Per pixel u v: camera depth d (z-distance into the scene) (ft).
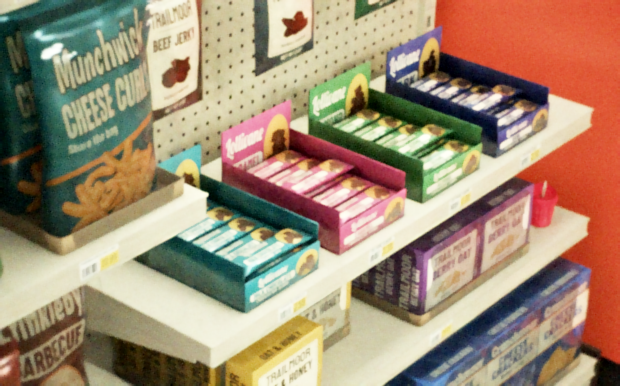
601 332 8.979
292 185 6.854
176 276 6.462
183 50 6.171
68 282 5.246
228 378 6.433
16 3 4.754
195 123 7.318
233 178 6.946
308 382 6.708
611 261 8.736
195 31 6.203
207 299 6.357
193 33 6.193
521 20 8.507
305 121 7.855
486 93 7.775
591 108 8.089
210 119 7.399
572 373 8.596
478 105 7.643
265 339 6.539
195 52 6.251
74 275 5.258
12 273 5.155
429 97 7.667
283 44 6.682
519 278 7.947
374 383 7.091
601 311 8.919
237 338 6.184
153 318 6.231
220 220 6.654
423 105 7.712
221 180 7.005
